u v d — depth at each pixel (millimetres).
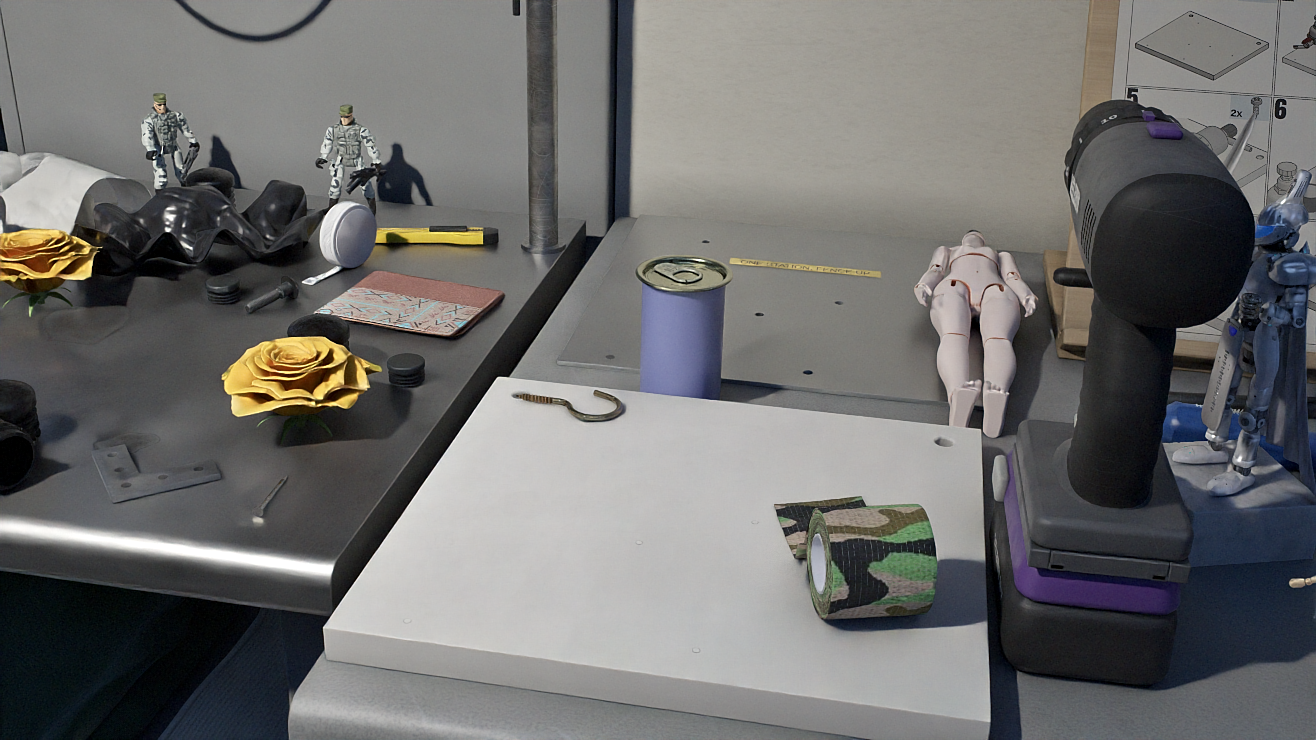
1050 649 650
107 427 862
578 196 1259
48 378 922
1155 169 552
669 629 656
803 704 617
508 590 682
